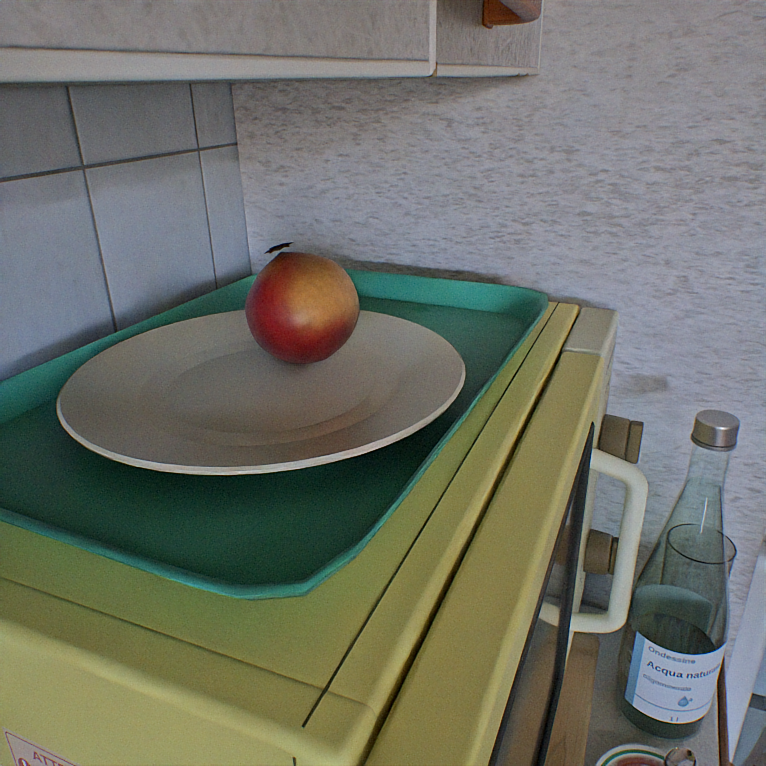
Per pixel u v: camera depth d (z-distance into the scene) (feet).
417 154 2.103
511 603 0.839
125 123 1.875
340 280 1.351
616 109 1.837
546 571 1.031
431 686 0.727
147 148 1.967
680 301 1.969
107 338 1.521
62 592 0.862
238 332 1.579
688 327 1.989
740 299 1.904
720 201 1.827
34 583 0.879
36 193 1.647
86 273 1.826
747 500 2.127
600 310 1.876
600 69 1.814
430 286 1.906
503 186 2.038
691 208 1.861
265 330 1.317
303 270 1.314
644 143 1.843
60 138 1.687
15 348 1.657
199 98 2.142
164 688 0.724
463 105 1.990
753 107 1.714
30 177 1.631
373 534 0.843
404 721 0.688
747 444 2.057
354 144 2.171
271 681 0.726
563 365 1.526
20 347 1.670
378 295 1.957
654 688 1.900
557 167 1.956
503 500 1.044
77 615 0.823
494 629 0.800
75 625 0.808
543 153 1.956
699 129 1.779
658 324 2.020
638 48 1.761
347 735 0.665
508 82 1.917
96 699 0.779
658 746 1.963
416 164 2.117
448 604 0.840
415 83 2.020
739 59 1.686
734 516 2.165
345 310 1.346
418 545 0.933
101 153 1.815
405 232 2.222
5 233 1.586
